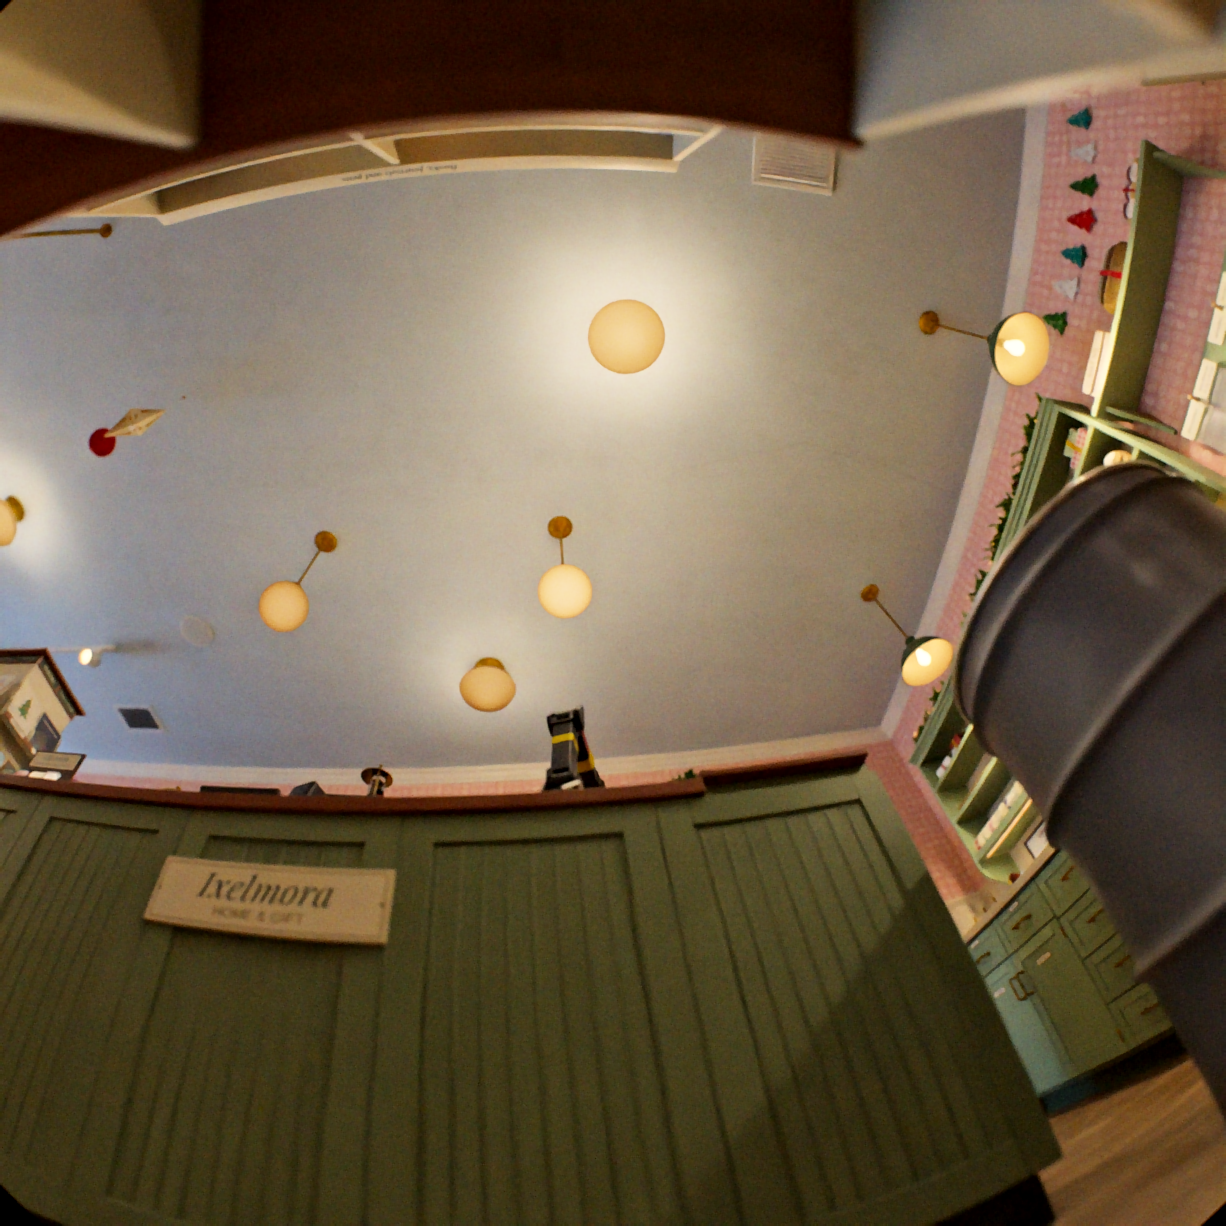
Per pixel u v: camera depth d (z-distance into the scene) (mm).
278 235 1770
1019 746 740
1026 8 183
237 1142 441
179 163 347
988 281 2192
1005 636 751
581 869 889
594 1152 509
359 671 2989
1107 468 702
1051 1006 1444
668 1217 435
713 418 2474
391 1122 513
